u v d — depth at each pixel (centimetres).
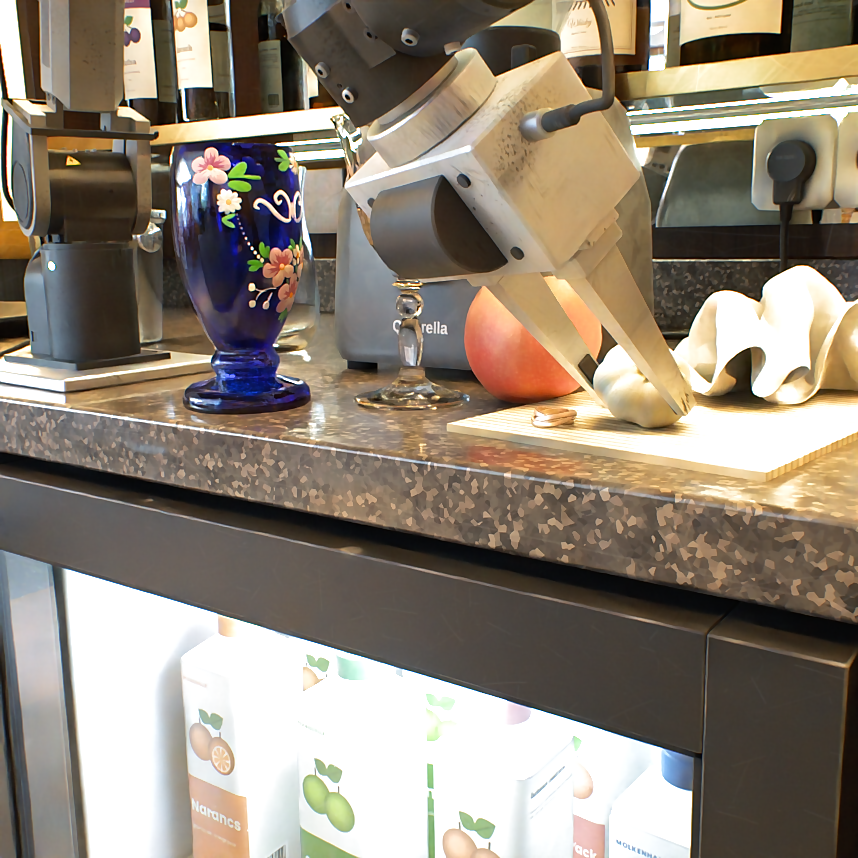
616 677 39.3
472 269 39.7
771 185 88.3
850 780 36.3
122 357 71.5
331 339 95.1
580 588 41.5
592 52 82.5
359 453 46.9
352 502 47.7
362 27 36.1
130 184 70.3
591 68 73.3
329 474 48.2
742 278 95.3
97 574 59.6
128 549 56.7
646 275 75.8
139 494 57.9
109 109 67.5
